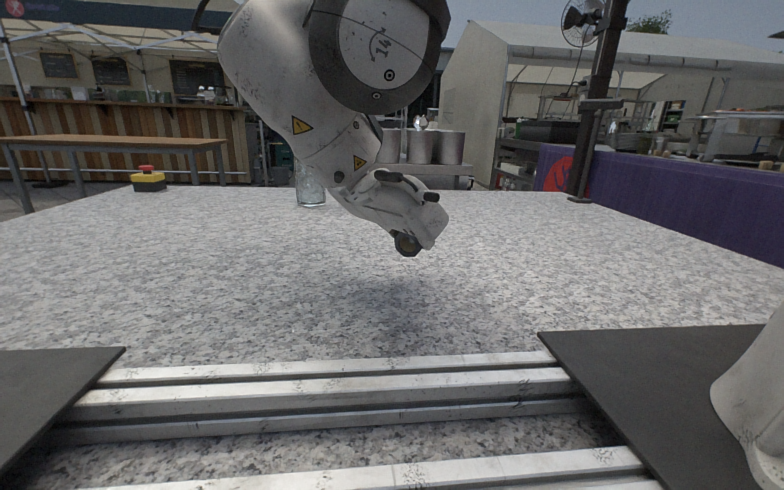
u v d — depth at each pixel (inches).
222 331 16.06
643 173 75.99
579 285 22.23
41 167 191.76
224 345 15.09
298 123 13.26
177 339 15.37
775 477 7.85
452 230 32.71
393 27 9.17
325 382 11.01
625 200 81.01
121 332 15.71
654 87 358.39
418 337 16.19
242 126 196.59
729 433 9.42
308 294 19.75
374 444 10.74
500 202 45.53
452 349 15.42
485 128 229.88
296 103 12.71
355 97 10.40
